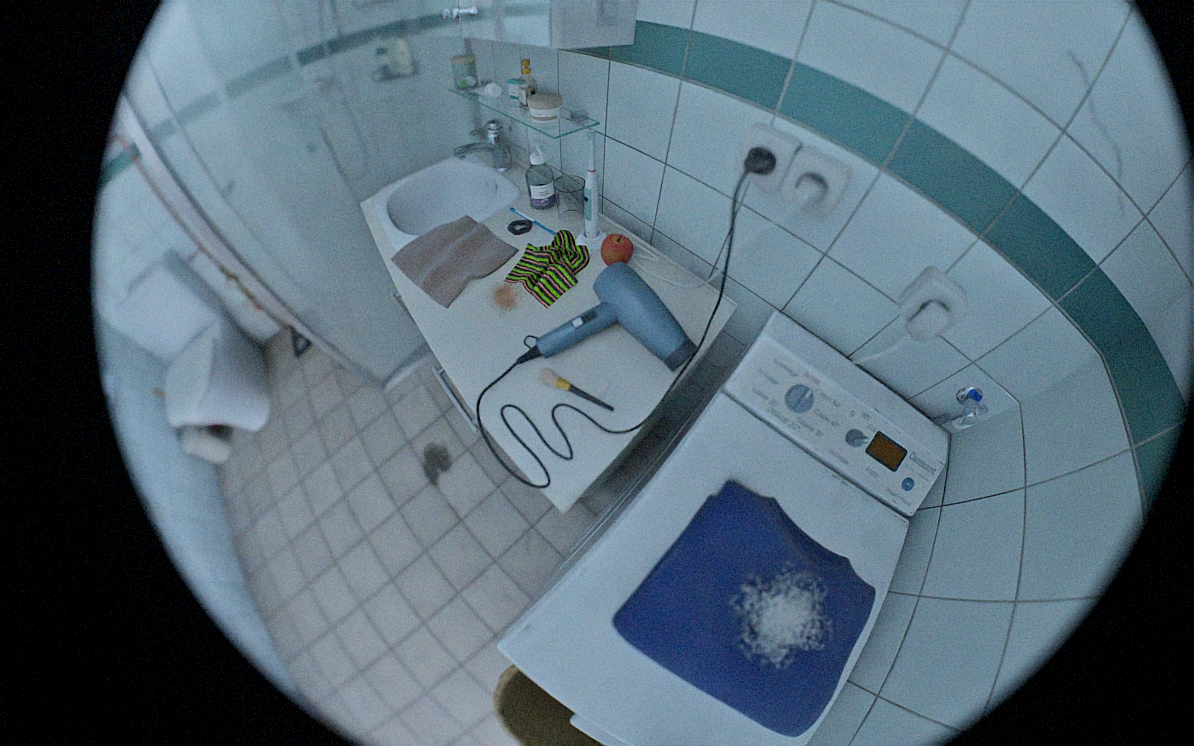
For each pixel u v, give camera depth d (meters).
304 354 1.011
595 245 0.607
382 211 0.603
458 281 0.510
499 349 0.447
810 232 0.394
